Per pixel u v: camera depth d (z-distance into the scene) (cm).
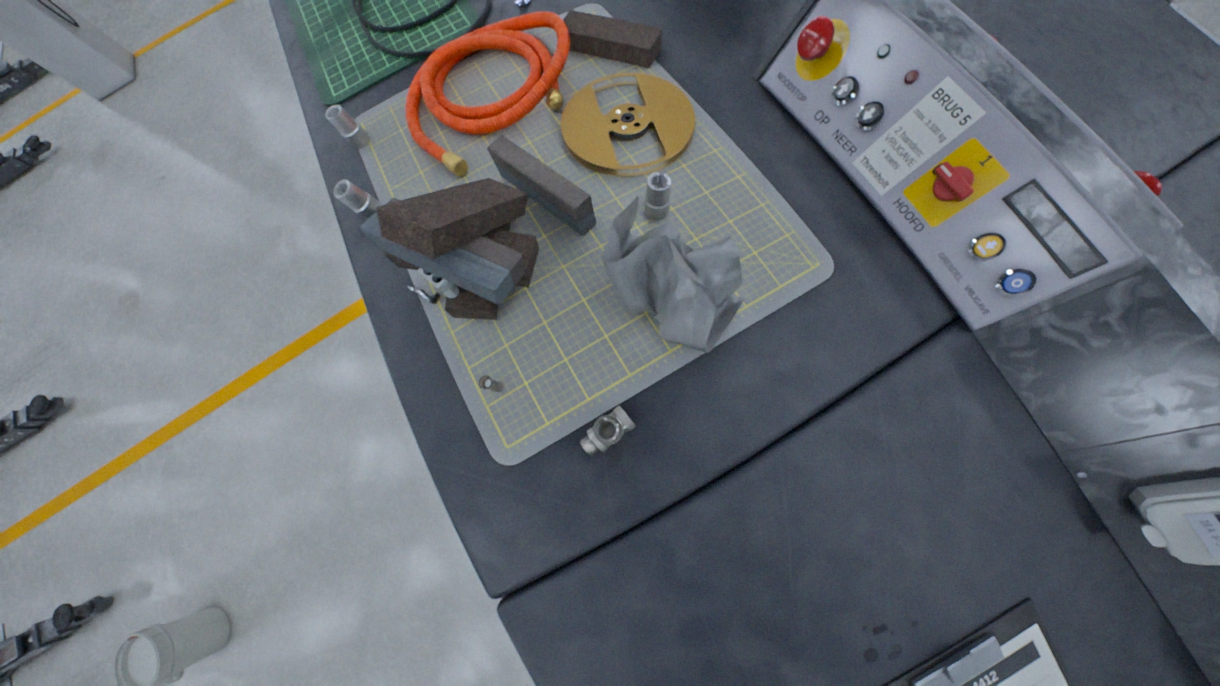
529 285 31.8
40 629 113.5
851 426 30.3
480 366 32.5
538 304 33.5
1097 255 22.9
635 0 42.5
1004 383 30.3
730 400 31.2
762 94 38.1
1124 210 22.3
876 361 31.3
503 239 29.8
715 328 31.0
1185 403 21.9
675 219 34.7
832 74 32.3
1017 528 27.7
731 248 26.6
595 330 32.7
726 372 31.7
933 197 29.8
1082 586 26.3
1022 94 24.8
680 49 40.2
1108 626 25.5
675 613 27.9
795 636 27.0
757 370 31.6
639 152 36.6
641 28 37.6
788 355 31.8
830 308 32.5
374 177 37.9
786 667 26.6
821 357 31.6
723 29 40.7
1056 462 28.6
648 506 29.8
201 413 138.8
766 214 34.5
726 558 28.6
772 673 26.5
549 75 34.9
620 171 36.2
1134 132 35.6
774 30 40.4
